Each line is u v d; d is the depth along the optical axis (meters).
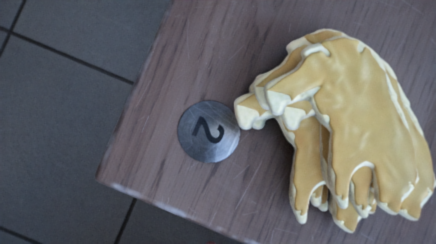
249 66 0.525
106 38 1.283
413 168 0.470
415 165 0.470
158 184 0.515
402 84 0.526
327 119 0.473
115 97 1.274
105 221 1.254
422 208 0.518
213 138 0.518
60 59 1.277
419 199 0.475
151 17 1.288
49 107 1.269
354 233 0.516
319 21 0.529
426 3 0.532
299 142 0.491
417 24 0.531
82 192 1.257
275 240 0.514
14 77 1.272
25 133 1.264
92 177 1.260
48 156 1.261
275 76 0.487
